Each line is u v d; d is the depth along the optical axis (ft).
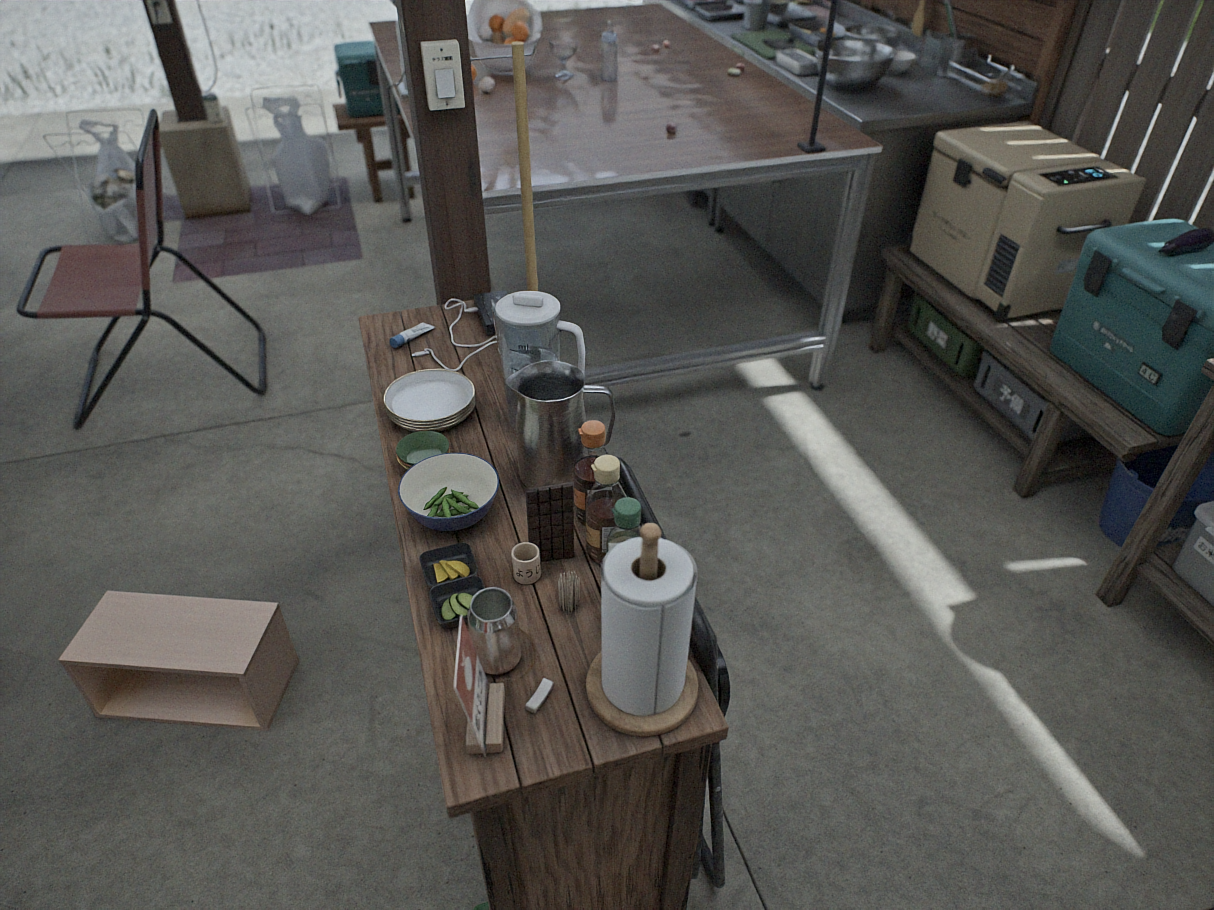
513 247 12.771
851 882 5.634
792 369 10.307
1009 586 7.647
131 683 6.726
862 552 7.958
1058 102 9.386
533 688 3.756
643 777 3.894
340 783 6.144
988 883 5.635
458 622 3.976
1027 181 7.965
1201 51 7.698
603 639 3.470
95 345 10.599
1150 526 6.869
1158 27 8.045
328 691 6.742
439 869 5.678
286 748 6.355
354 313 11.247
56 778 6.157
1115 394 7.543
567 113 8.808
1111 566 7.333
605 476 3.984
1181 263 6.996
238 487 8.589
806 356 10.531
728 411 9.641
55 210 13.660
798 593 7.564
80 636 6.248
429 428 5.077
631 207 13.921
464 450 5.026
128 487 8.576
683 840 4.319
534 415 4.419
